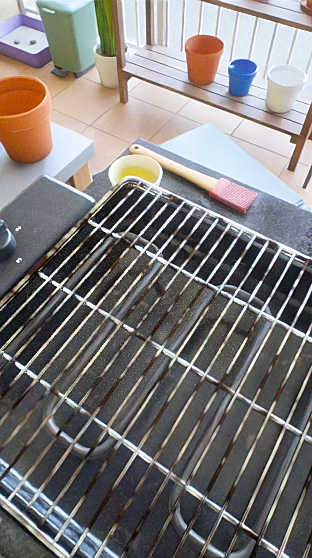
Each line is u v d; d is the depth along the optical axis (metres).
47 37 2.186
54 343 0.394
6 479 0.296
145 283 0.387
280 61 2.403
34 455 0.338
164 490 0.323
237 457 0.336
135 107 2.154
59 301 0.379
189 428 0.349
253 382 0.372
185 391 0.367
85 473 0.330
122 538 0.305
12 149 0.633
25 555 0.270
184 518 0.312
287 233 0.514
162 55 2.071
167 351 0.325
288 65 1.748
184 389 0.368
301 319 0.408
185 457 0.336
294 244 0.504
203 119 2.094
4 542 0.274
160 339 0.396
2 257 0.371
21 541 0.274
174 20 2.693
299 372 0.377
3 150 0.681
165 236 0.467
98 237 0.449
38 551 0.271
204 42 1.888
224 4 1.494
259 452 0.338
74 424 0.351
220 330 0.401
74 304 0.419
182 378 0.309
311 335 0.398
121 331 0.401
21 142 0.617
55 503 0.263
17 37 2.496
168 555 0.299
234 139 2.003
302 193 1.793
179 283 0.432
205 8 2.787
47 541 0.251
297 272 0.384
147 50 2.099
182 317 0.339
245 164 1.168
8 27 2.521
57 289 0.355
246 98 1.858
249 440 0.343
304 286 0.393
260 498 0.319
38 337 0.398
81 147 0.685
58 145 0.688
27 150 0.634
